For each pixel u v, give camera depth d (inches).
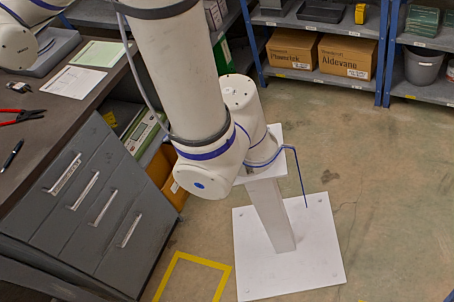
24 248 39.76
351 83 89.26
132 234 58.21
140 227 60.03
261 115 40.64
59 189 42.11
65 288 39.18
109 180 50.53
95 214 49.01
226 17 79.06
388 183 80.81
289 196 78.80
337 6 79.37
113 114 61.26
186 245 72.36
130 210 56.72
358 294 67.79
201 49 23.65
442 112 92.54
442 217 76.51
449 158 84.70
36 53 28.47
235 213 75.86
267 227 61.29
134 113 61.29
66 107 43.63
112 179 51.10
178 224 74.86
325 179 81.19
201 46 23.49
